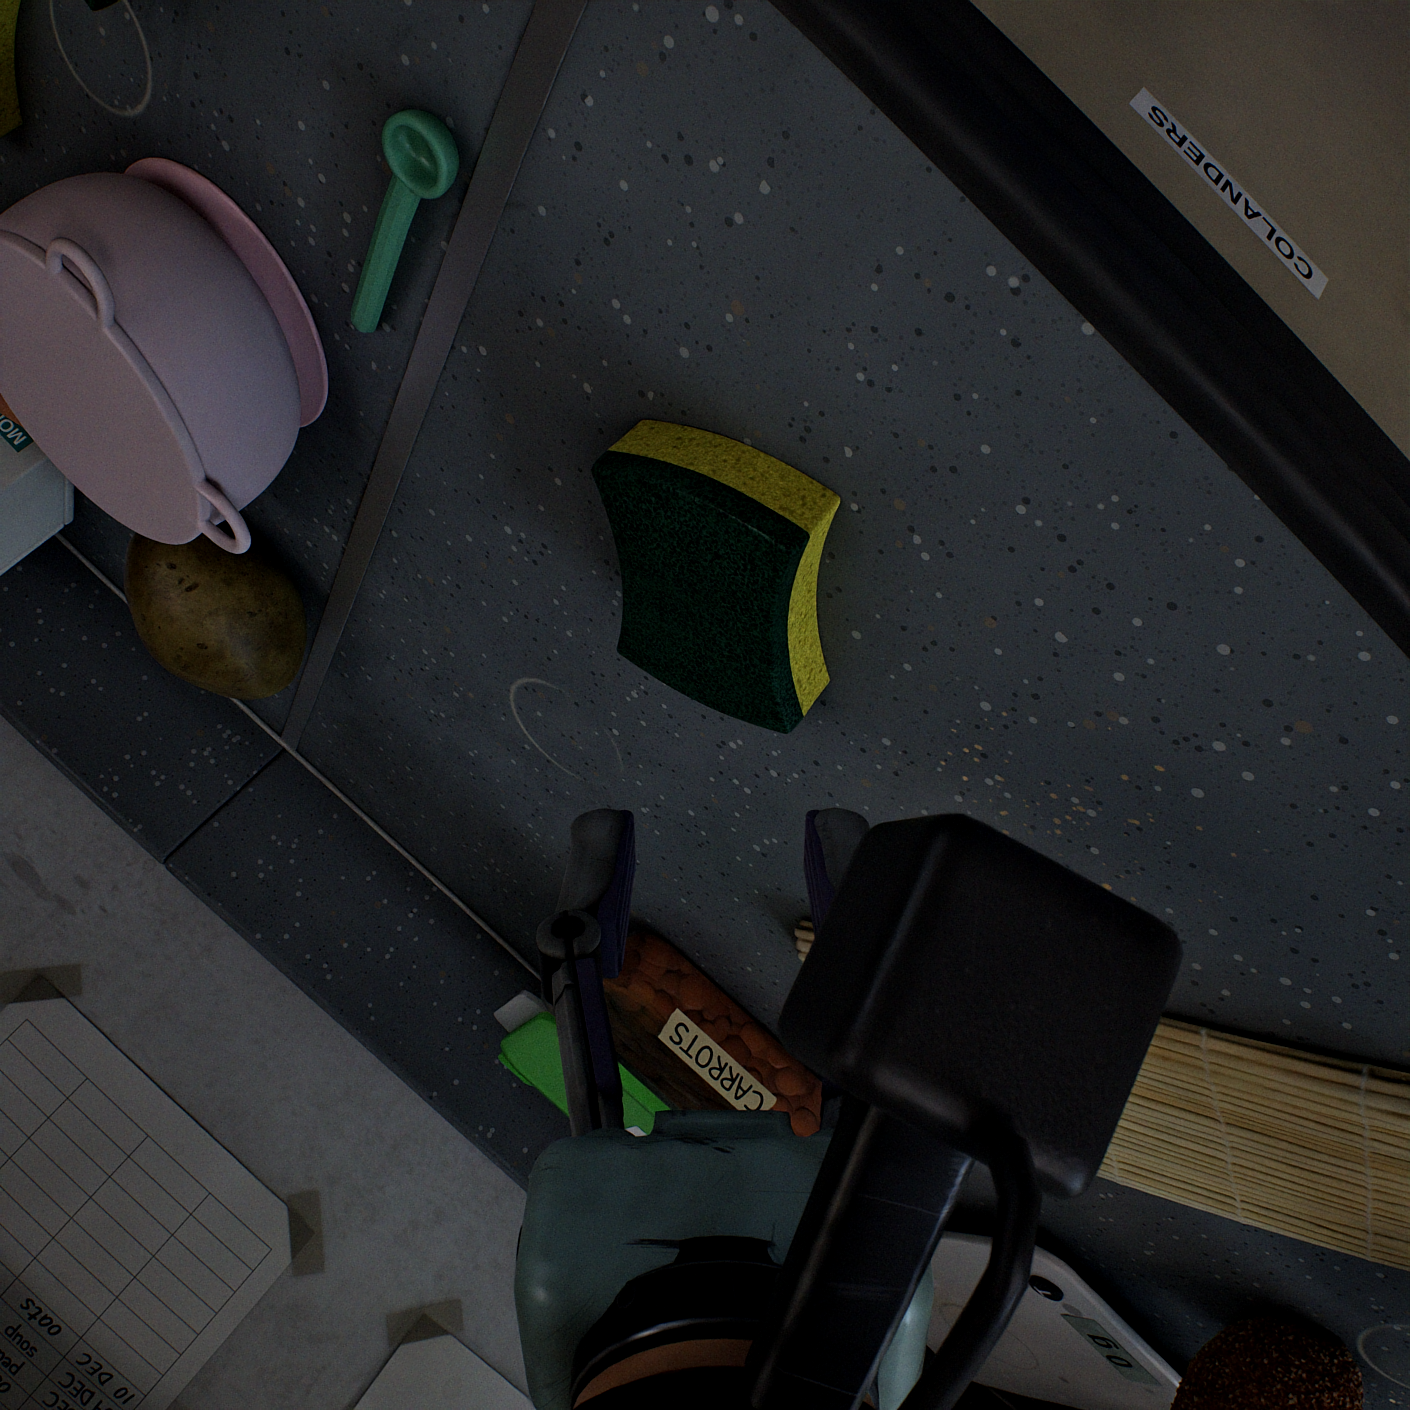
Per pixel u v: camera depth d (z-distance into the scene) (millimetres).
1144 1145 466
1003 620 337
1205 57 364
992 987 95
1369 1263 446
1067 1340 626
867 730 406
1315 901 340
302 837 749
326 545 547
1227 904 362
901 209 271
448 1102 734
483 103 320
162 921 725
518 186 333
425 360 410
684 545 351
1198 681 312
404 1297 711
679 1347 142
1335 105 394
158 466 416
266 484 450
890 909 97
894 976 94
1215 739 322
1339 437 269
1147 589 302
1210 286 269
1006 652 344
